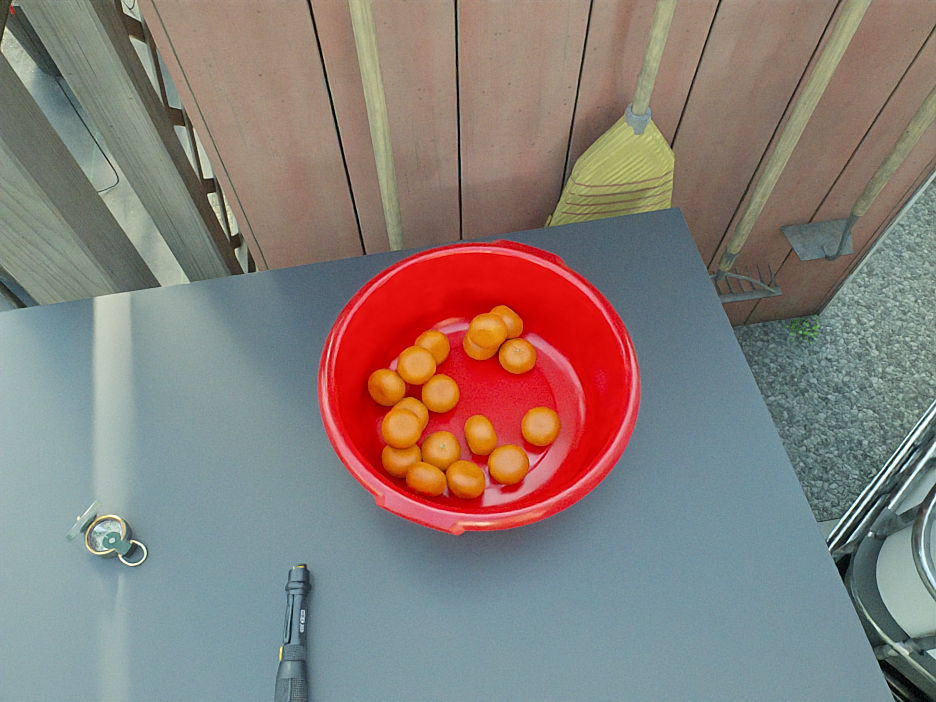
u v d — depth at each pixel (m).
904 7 1.082
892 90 1.234
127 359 1.025
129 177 1.194
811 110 1.115
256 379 1.007
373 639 0.835
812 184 1.431
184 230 1.327
